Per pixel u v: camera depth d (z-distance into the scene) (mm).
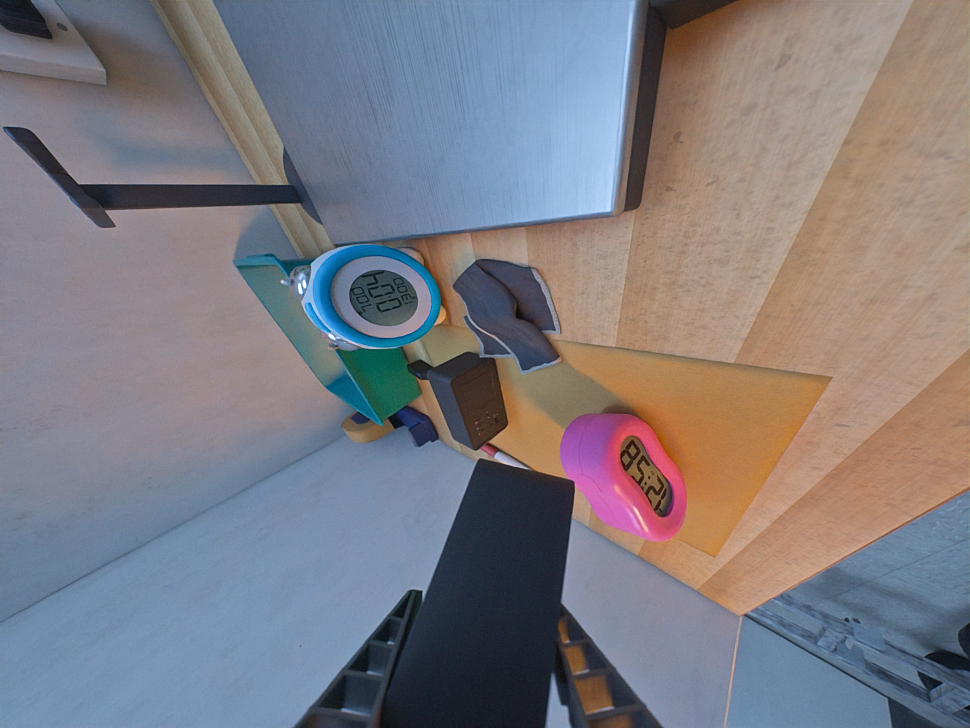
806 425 168
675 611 337
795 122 109
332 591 397
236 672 331
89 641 375
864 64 94
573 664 83
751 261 140
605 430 204
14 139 186
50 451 390
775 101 109
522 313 255
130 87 344
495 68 122
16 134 185
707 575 316
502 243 225
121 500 458
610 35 96
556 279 214
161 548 487
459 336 343
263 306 509
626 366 221
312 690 311
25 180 317
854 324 131
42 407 374
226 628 371
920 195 102
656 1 94
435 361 423
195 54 339
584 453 203
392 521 484
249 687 318
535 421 349
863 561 1090
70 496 417
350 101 181
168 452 480
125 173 361
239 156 428
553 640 76
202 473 524
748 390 176
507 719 67
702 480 241
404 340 278
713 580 315
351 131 195
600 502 213
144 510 482
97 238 362
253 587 413
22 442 372
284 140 252
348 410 699
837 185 112
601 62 101
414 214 205
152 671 340
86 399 398
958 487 142
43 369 365
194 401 483
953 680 871
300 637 354
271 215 476
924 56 88
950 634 1048
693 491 254
